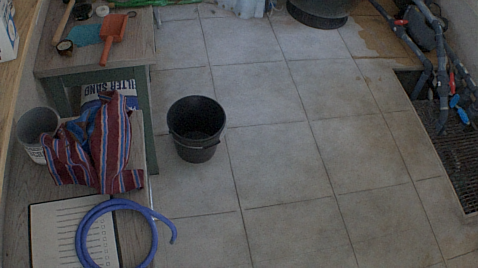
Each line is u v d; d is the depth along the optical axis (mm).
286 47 2682
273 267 1787
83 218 884
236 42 2666
